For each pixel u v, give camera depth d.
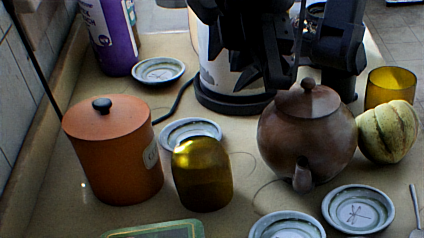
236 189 0.687
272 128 0.627
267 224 0.618
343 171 0.717
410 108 0.685
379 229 0.603
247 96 0.800
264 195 0.679
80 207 0.658
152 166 0.646
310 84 0.611
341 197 0.658
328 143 0.618
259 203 0.667
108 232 0.536
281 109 0.618
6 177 0.616
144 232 0.535
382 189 0.690
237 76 0.778
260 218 0.614
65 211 0.653
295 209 0.660
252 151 0.749
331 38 0.741
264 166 0.724
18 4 0.670
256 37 0.369
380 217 0.636
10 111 0.647
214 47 0.650
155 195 0.677
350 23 0.768
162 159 0.733
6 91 0.641
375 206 0.651
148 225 0.544
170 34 1.032
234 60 0.425
